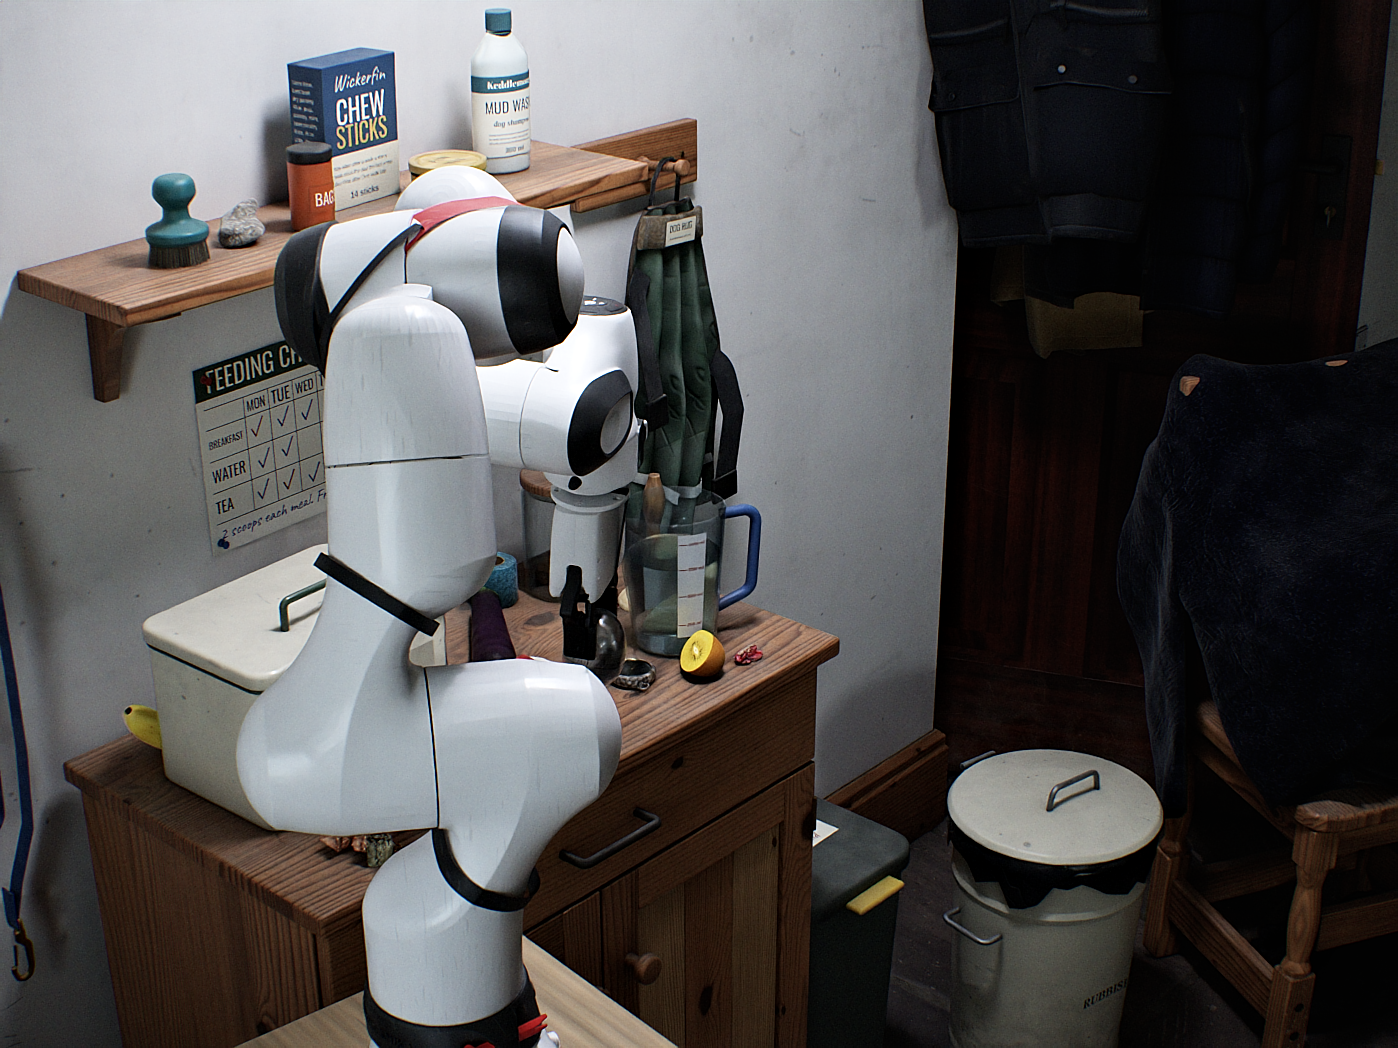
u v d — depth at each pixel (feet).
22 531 6.560
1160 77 8.542
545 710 4.488
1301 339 10.389
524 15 7.627
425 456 4.407
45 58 6.151
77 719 6.928
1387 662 8.528
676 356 8.405
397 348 4.412
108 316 5.990
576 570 6.480
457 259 4.643
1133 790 9.041
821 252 9.415
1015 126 9.129
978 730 11.858
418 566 4.406
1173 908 10.193
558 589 6.521
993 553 11.424
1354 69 9.789
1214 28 8.961
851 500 10.138
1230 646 8.951
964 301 10.902
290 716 4.406
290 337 4.748
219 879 6.445
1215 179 9.164
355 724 4.389
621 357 6.159
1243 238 9.295
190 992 6.832
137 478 6.860
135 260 6.357
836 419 9.857
